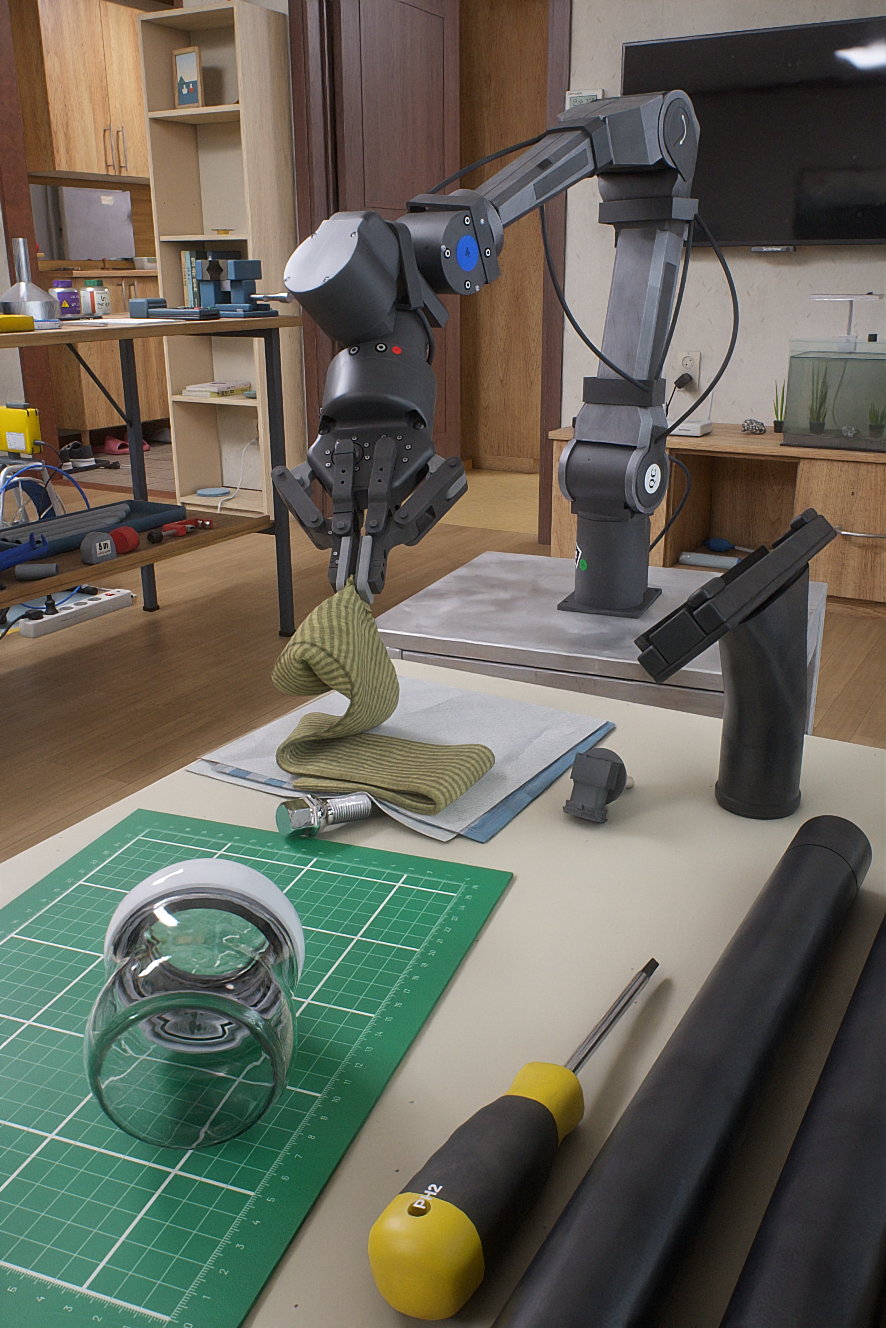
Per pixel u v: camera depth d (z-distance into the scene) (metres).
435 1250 0.320
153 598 3.197
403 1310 0.325
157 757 2.248
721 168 3.245
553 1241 0.316
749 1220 0.367
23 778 2.158
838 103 3.052
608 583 1.044
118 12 5.453
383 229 0.742
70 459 5.506
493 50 4.817
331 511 4.396
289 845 0.601
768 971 0.433
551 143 0.877
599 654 0.940
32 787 2.121
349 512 0.706
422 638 0.994
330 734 0.675
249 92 3.767
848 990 0.482
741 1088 0.380
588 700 0.806
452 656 0.993
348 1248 0.357
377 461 0.717
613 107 0.907
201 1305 0.335
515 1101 0.383
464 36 4.862
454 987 0.486
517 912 0.542
